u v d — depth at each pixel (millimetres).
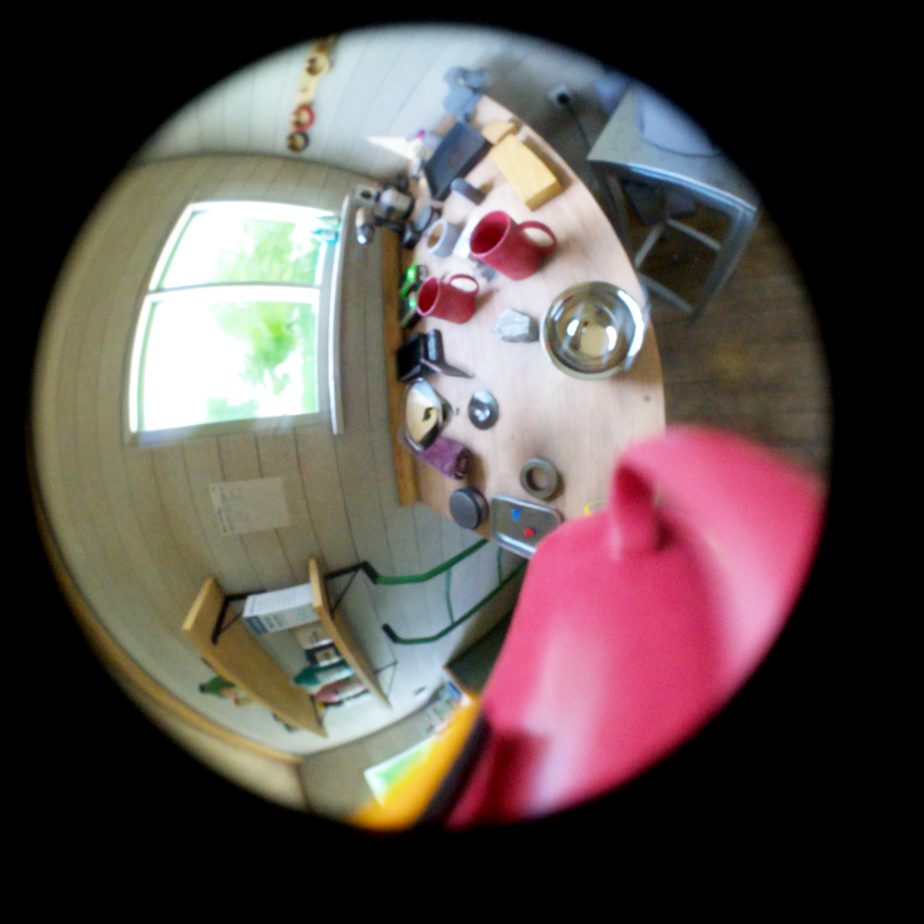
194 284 238
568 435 238
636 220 351
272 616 258
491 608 975
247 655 203
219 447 326
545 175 129
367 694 347
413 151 345
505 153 151
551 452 262
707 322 279
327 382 498
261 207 299
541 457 277
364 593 526
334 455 506
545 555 57
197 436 292
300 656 349
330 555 478
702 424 372
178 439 259
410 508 643
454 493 409
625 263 125
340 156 343
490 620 985
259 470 386
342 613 471
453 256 371
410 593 631
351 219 486
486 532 389
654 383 136
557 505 255
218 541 297
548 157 120
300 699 238
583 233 151
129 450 158
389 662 544
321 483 481
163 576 164
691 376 395
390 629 491
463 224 322
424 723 488
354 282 522
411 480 625
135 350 156
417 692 607
